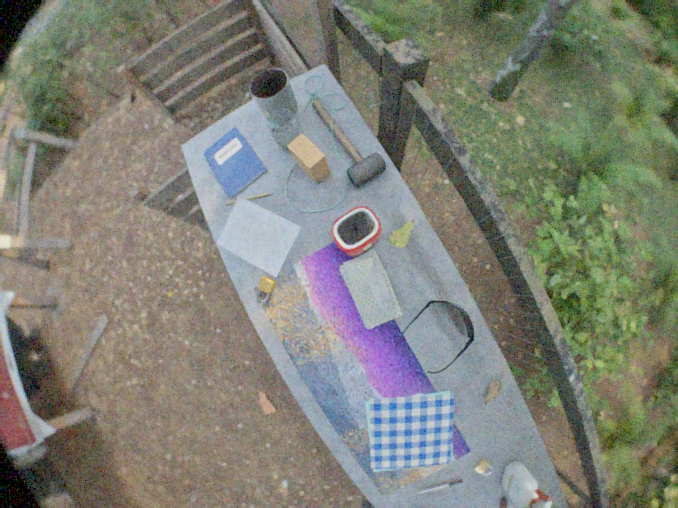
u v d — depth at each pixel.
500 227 0.572
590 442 0.529
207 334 1.525
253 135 0.761
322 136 0.761
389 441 0.665
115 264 1.562
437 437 0.667
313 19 0.657
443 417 0.674
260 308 0.705
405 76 0.592
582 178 1.565
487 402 0.678
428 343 0.700
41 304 1.302
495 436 0.670
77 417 1.195
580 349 1.173
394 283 0.717
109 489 1.304
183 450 1.422
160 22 1.947
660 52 1.683
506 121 1.701
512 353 1.532
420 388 0.686
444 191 1.637
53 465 1.233
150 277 1.556
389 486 0.650
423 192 1.634
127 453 1.386
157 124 1.687
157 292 1.547
